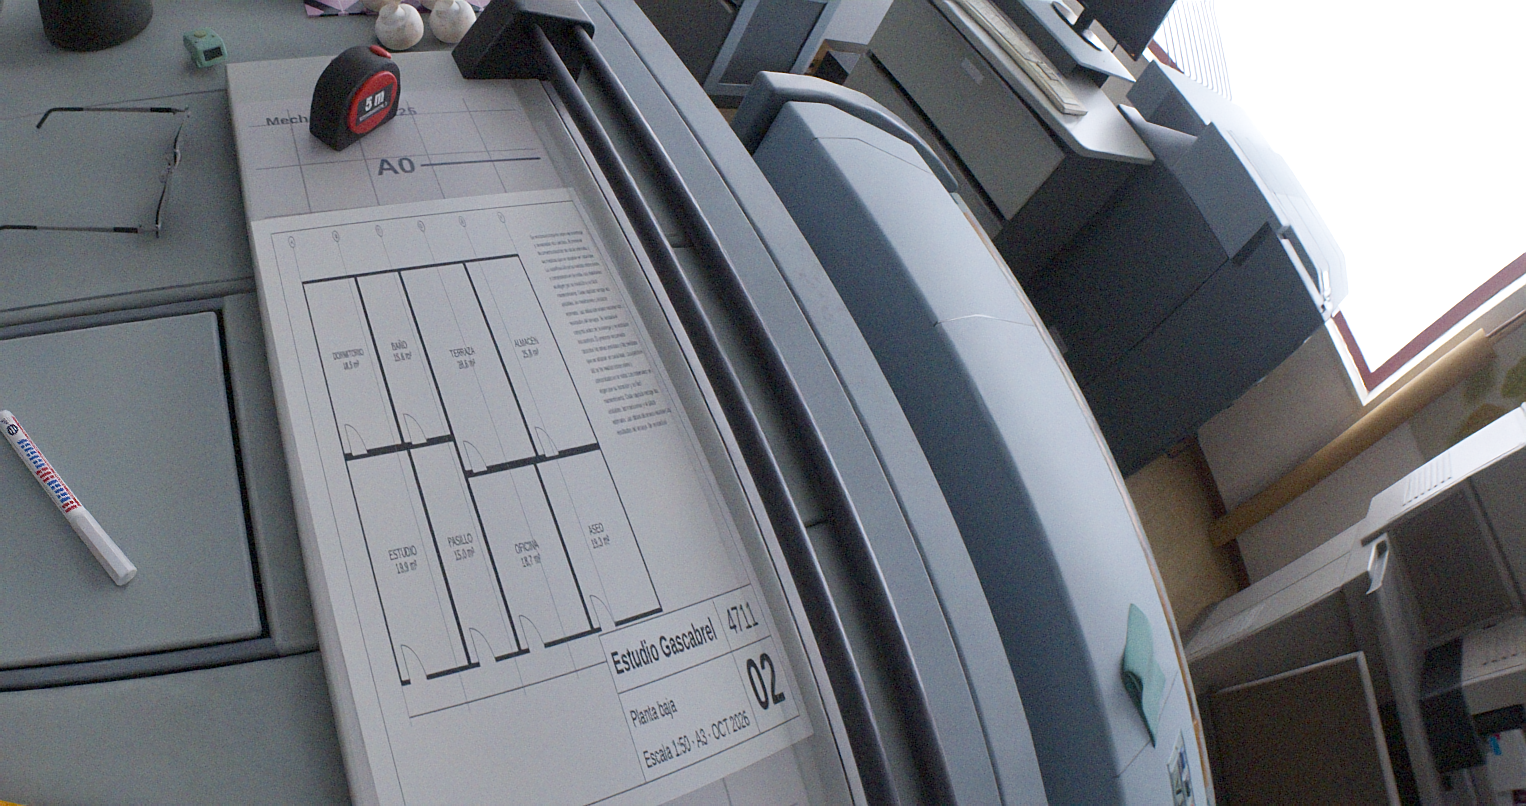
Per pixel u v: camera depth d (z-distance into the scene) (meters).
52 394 0.449
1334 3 0.824
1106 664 0.443
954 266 0.701
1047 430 0.590
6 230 0.516
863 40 2.243
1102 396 1.452
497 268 0.504
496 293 0.492
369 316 0.473
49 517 0.407
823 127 0.791
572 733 0.346
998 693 0.358
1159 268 1.216
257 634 0.387
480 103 0.601
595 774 0.335
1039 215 1.320
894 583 0.403
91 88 0.609
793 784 0.332
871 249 0.718
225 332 0.489
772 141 0.850
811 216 0.807
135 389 0.456
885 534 0.421
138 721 0.352
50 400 0.447
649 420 0.450
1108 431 1.434
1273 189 0.900
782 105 0.830
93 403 0.448
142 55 0.639
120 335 0.476
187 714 0.357
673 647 0.373
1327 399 1.105
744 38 2.144
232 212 0.541
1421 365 0.660
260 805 0.336
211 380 0.465
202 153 0.573
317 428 0.428
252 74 0.598
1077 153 1.085
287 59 0.613
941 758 0.284
